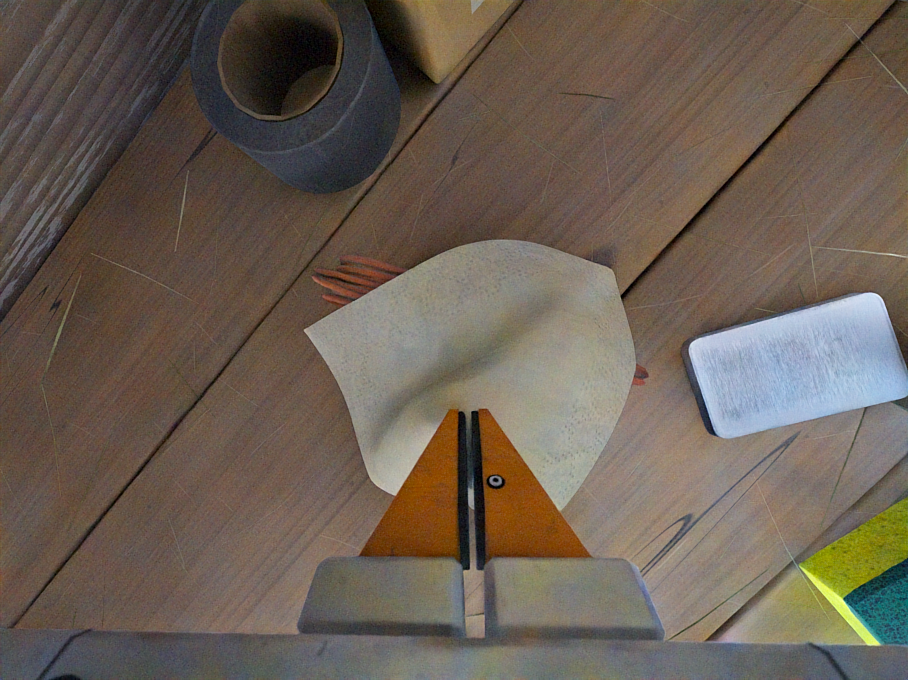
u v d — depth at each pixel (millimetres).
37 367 249
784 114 182
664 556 190
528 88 200
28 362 250
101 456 239
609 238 194
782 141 182
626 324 175
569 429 134
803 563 178
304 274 220
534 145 200
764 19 183
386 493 211
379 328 180
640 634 50
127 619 237
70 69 198
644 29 192
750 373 177
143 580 235
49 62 190
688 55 188
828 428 179
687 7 189
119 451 239
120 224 239
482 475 84
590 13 196
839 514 178
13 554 251
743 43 185
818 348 173
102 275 241
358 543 214
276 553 222
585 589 55
